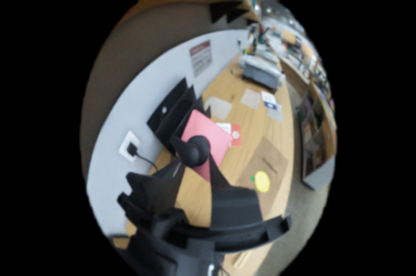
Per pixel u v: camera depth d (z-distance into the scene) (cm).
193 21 26.9
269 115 41.9
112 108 14.7
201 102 40.2
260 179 29.3
